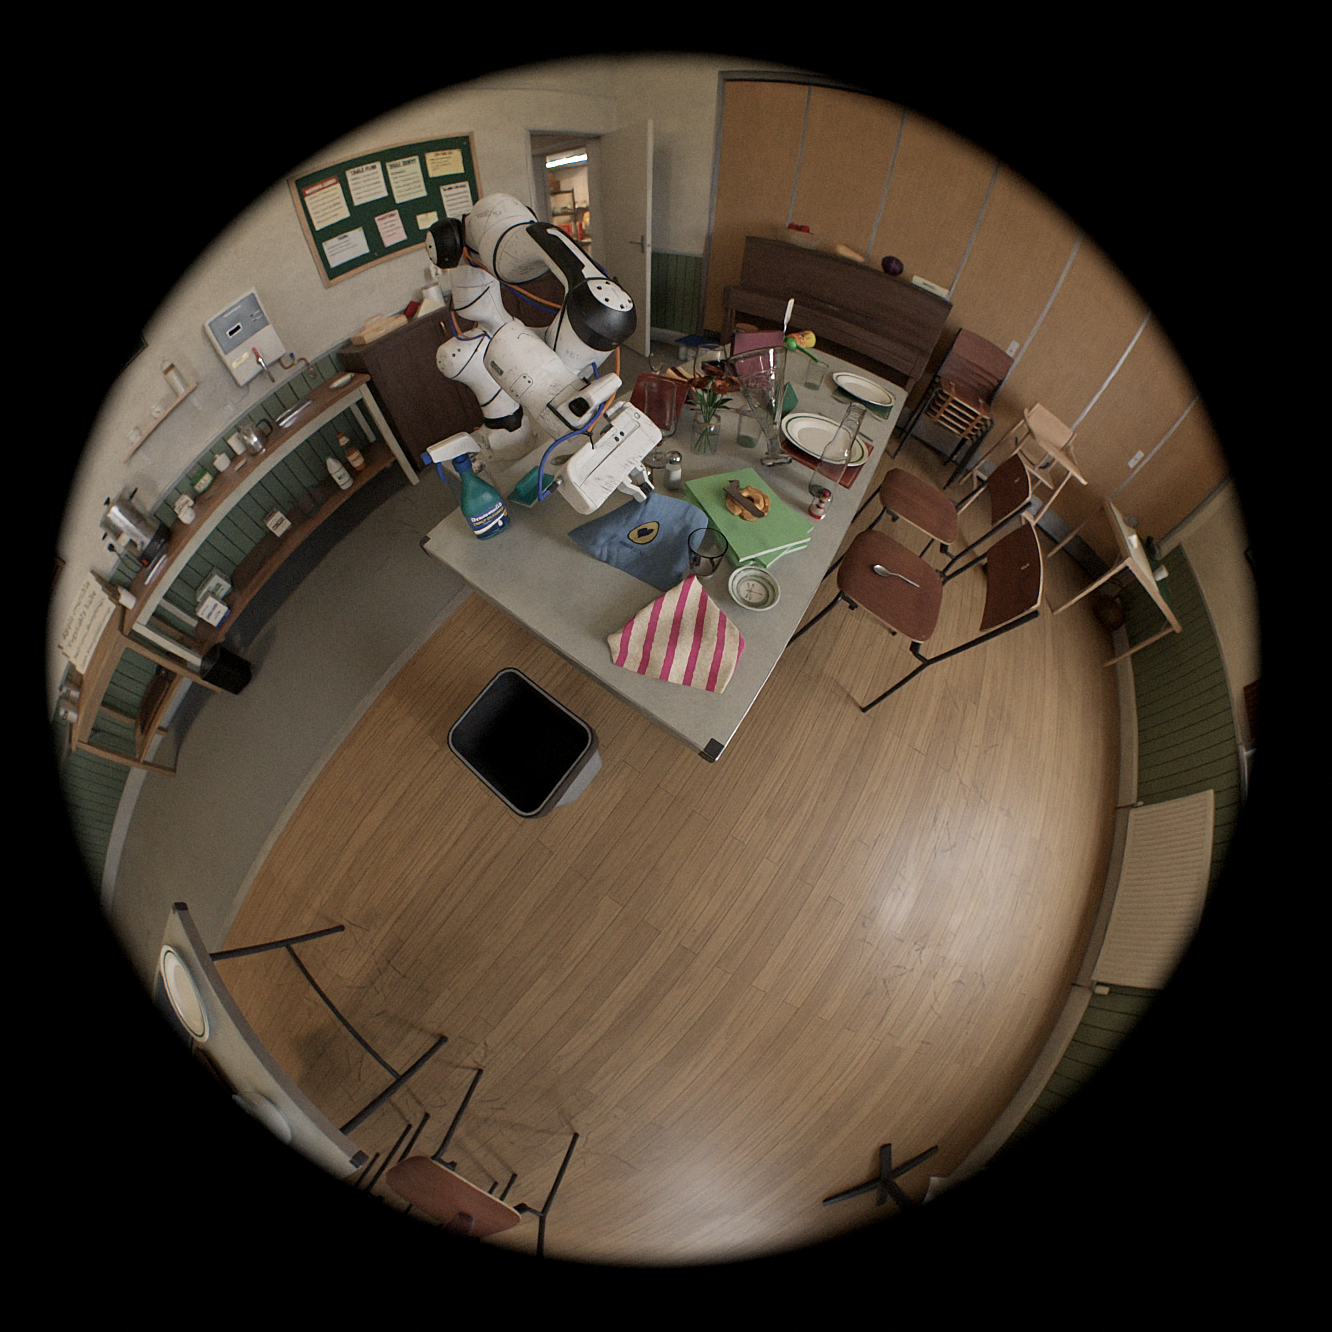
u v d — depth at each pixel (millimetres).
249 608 1460
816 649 1394
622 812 1132
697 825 1117
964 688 1329
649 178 1151
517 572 623
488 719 889
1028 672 1369
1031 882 934
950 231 812
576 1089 697
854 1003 826
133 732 821
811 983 876
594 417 406
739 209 1407
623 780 1176
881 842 1076
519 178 1032
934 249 988
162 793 911
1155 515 967
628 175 1203
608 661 553
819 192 1046
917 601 975
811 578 630
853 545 1069
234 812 980
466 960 888
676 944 951
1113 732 1202
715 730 511
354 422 1566
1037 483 1515
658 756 1212
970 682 1341
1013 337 1103
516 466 757
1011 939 838
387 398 1377
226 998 225
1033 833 1028
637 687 536
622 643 546
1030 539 658
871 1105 597
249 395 894
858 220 1103
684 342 2386
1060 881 906
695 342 2395
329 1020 671
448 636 1390
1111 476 1152
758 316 1891
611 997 868
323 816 1045
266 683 1266
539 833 1093
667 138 976
